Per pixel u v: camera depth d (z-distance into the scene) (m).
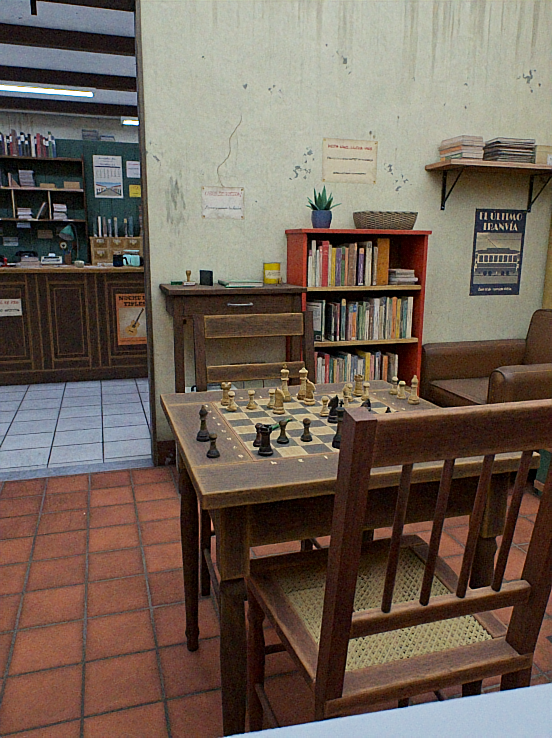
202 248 2.866
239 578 1.020
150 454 3.186
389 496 1.082
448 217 3.229
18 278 4.581
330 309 2.915
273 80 2.804
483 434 0.780
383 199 3.094
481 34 3.068
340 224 3.052
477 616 1.067
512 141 3.016
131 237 6.334
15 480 2.822
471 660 0.953
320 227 2.838
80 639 1.689
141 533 2.312
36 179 6.317
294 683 1.525
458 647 0.984
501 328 3.483
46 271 4.606
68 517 2.443
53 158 6.091
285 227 2.968
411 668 0.934
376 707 1.447
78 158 6.197
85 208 6.280
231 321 1.777
